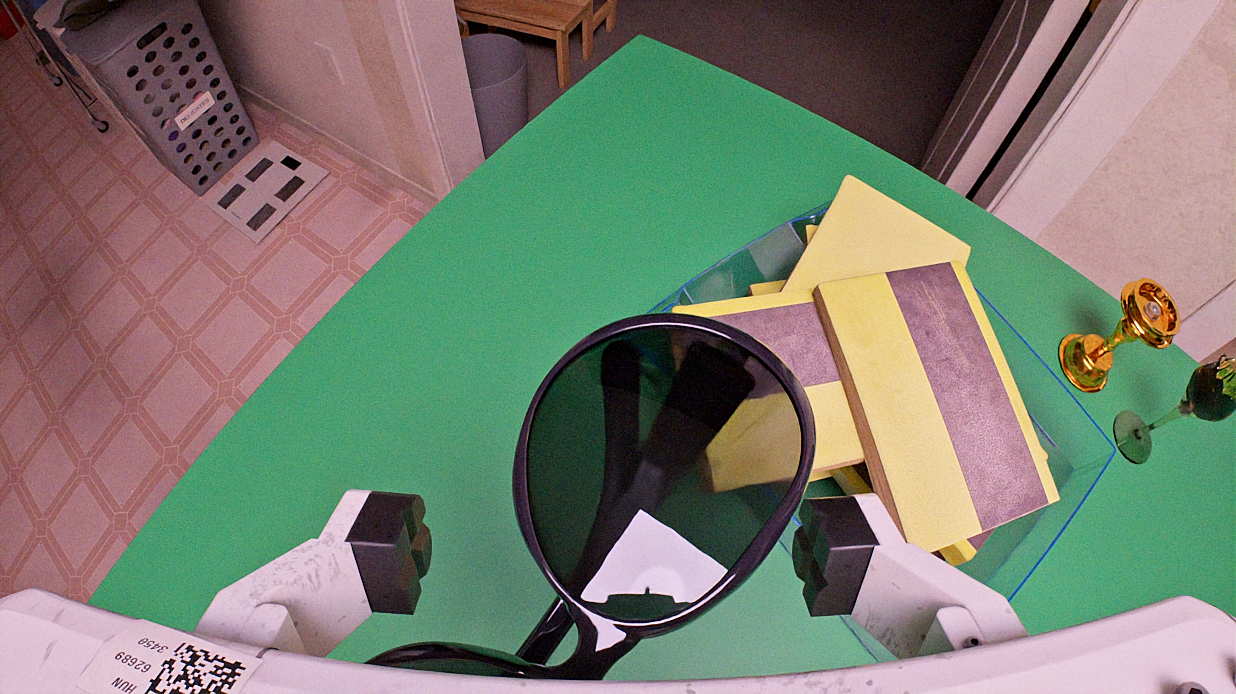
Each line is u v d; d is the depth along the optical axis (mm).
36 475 1145
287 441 434
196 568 380
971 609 78
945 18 2187
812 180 576
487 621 382
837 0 2167
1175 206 464
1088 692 53
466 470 432
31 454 1170
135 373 1304
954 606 79
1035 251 552
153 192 1598
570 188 559
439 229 533
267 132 1715
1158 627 60
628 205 551
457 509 418
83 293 1414
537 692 60
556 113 608
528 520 100
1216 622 57
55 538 1078
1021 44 629
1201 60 351
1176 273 512
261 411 444
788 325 348
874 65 1961
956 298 341
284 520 405
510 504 422
